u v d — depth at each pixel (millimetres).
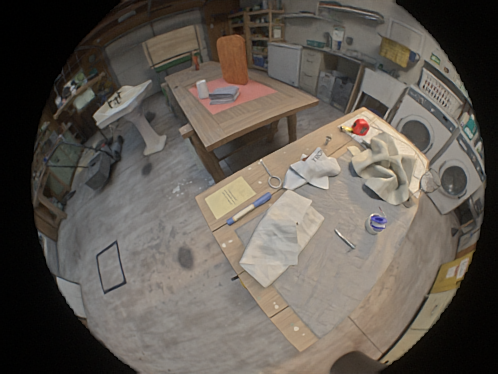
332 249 307
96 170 1167
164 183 1409
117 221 1161
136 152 1751
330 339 594
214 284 897
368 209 353
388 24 707
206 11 2115
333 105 2109
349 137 520
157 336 585
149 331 597
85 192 1402
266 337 663
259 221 358
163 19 1704
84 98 1734
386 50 925
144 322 639
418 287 625
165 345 546
